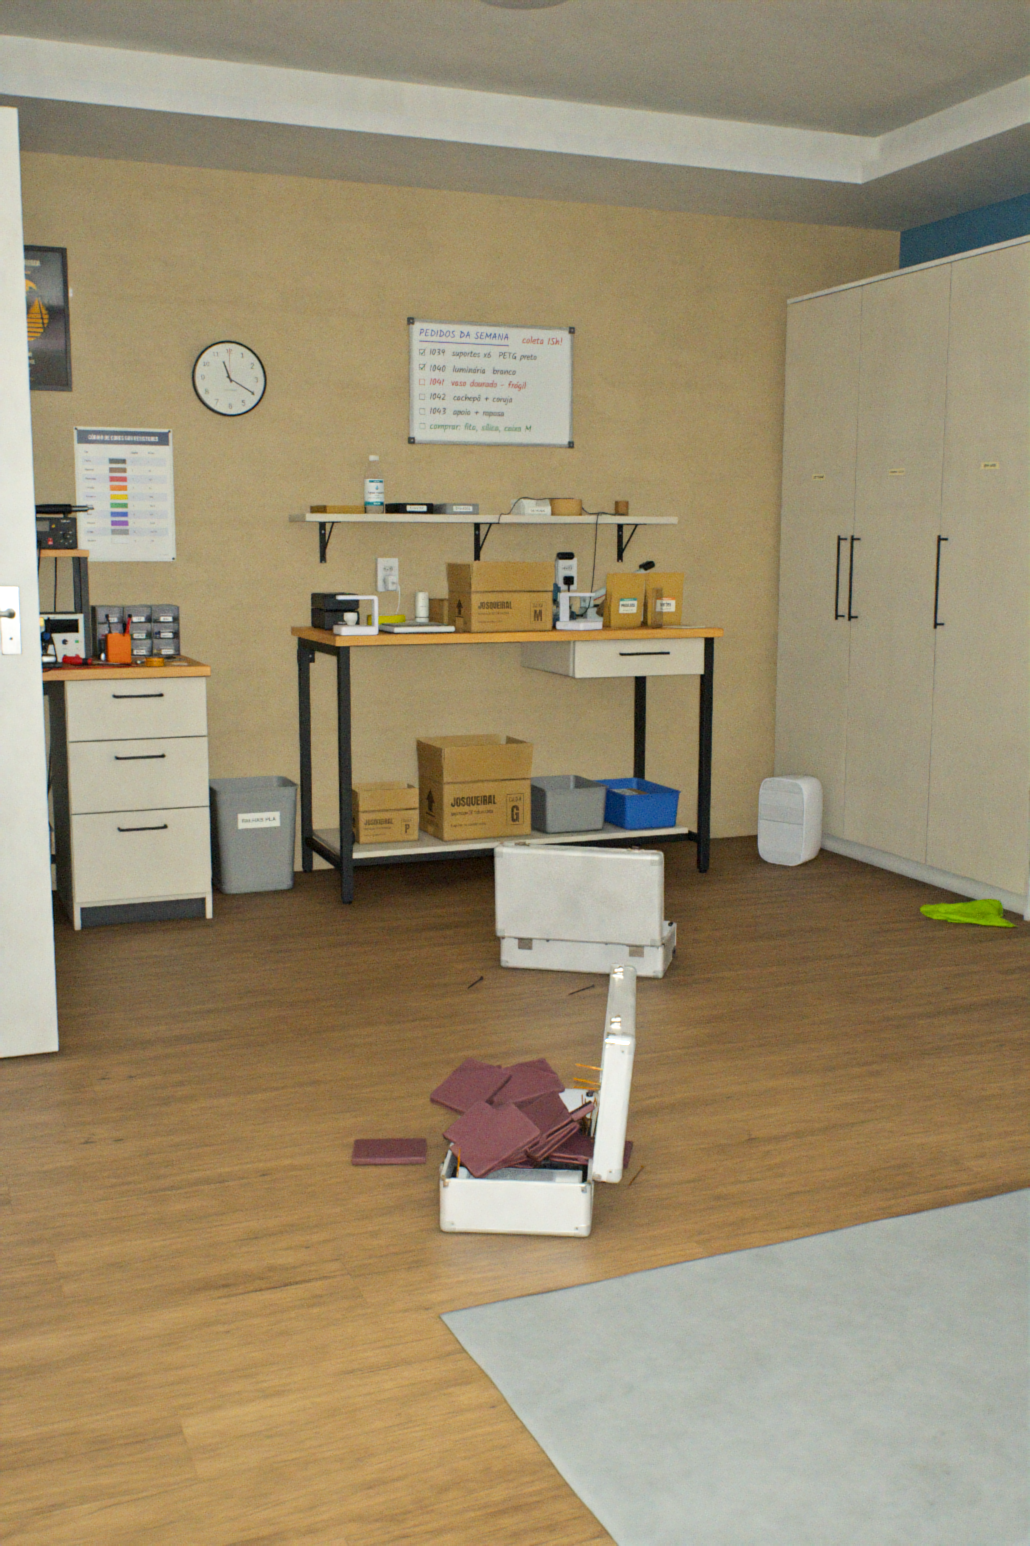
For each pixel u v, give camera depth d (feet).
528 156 16.174
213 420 17.132
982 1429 6.770
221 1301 7.920
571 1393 7.047
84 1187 9.308
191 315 16.886
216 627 17.465
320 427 17.590
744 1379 7.169
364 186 17.396
